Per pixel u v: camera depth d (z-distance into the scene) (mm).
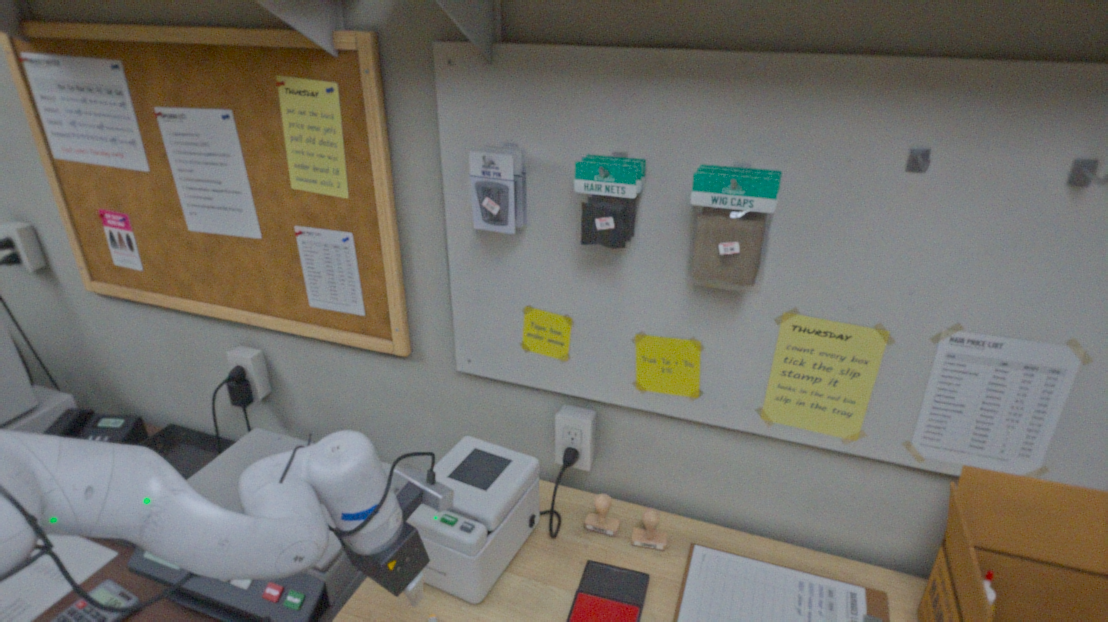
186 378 1659
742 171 910
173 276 1495
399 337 1318
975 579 810
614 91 972
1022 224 858
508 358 1248
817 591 1101
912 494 1091
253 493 705
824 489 1145
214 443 1641
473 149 1092
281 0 980
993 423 976
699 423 1179
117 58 1287
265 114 1217
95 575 1322
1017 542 962
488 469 1150
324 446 744
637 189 975
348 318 1357
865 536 1155
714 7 896
